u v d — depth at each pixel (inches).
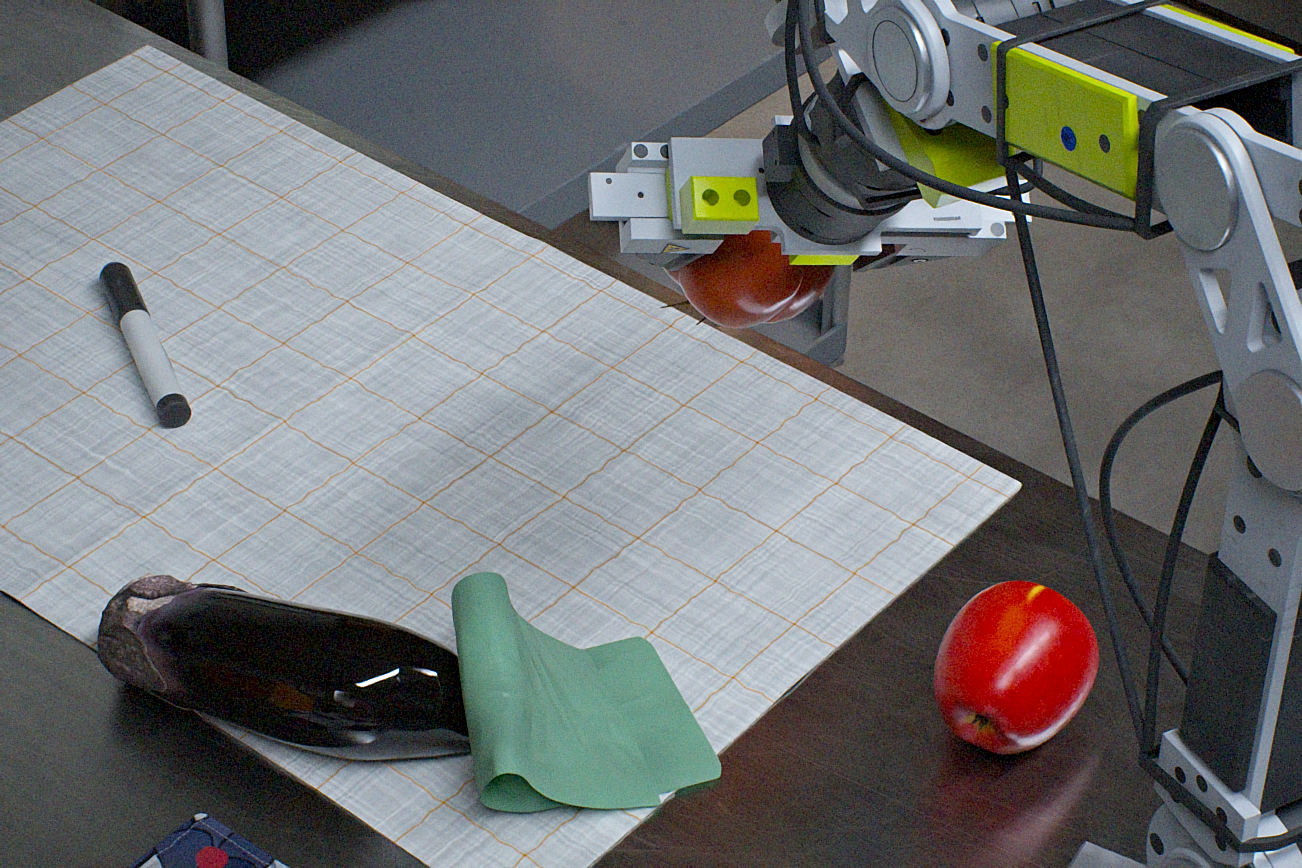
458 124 100.60
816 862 54.26
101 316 66.29
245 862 53.91
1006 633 55.09
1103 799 55.63
